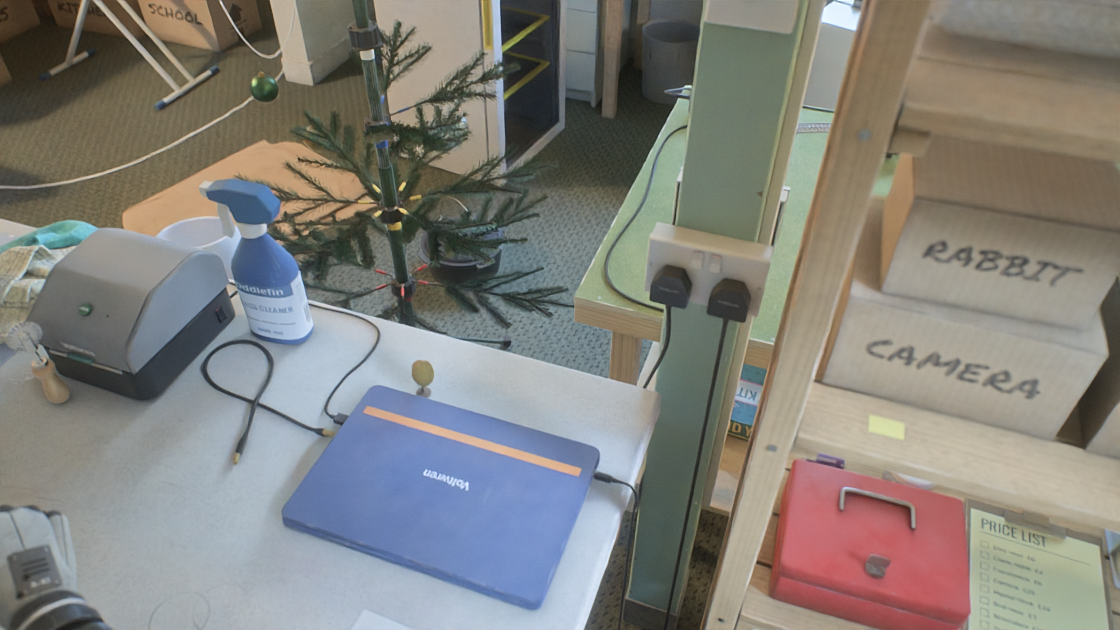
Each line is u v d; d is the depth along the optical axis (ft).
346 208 8.950
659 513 4.539
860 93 1.659
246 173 9.419
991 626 3.005
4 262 4.031
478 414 3.494
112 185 9.270
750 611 3.049
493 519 3.100
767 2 2.516
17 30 12.261
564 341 7.436
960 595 2.831
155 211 8.822
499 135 8.828
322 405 3.616
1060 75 1.748
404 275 6.325
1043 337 2.137
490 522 3.090
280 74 11.340
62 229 4.469
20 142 9.956
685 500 4.384
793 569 2.915
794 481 3.186
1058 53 1.832
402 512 3.119
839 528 3.028
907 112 1.651
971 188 2.071
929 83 1.712
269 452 3.417
